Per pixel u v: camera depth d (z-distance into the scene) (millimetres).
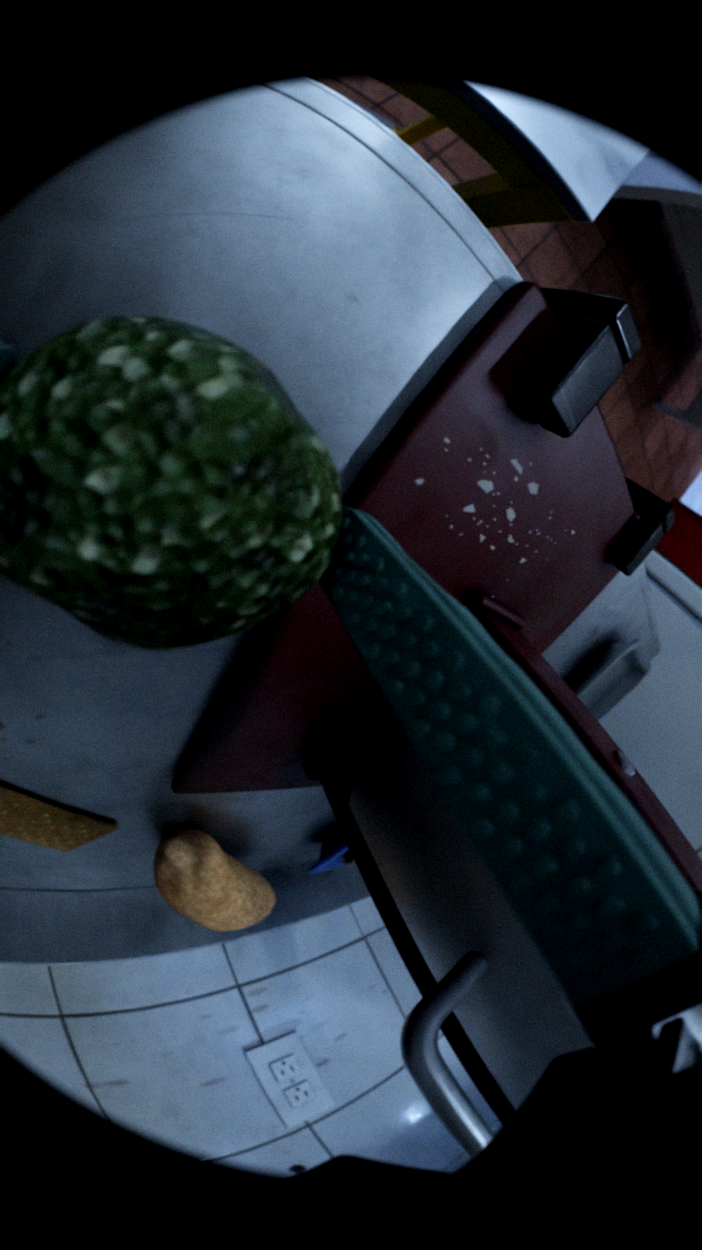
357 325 72
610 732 642
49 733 115
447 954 97
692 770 505
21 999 129
